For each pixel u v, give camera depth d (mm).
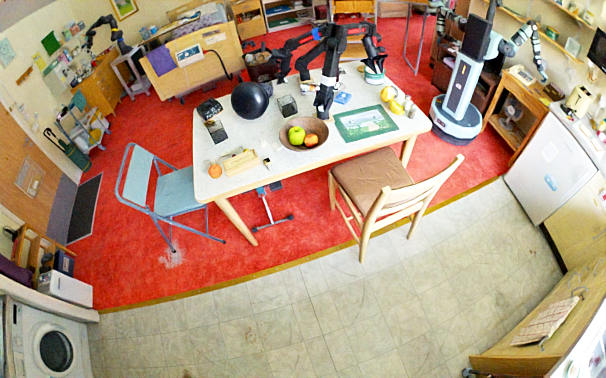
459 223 1558
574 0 515
